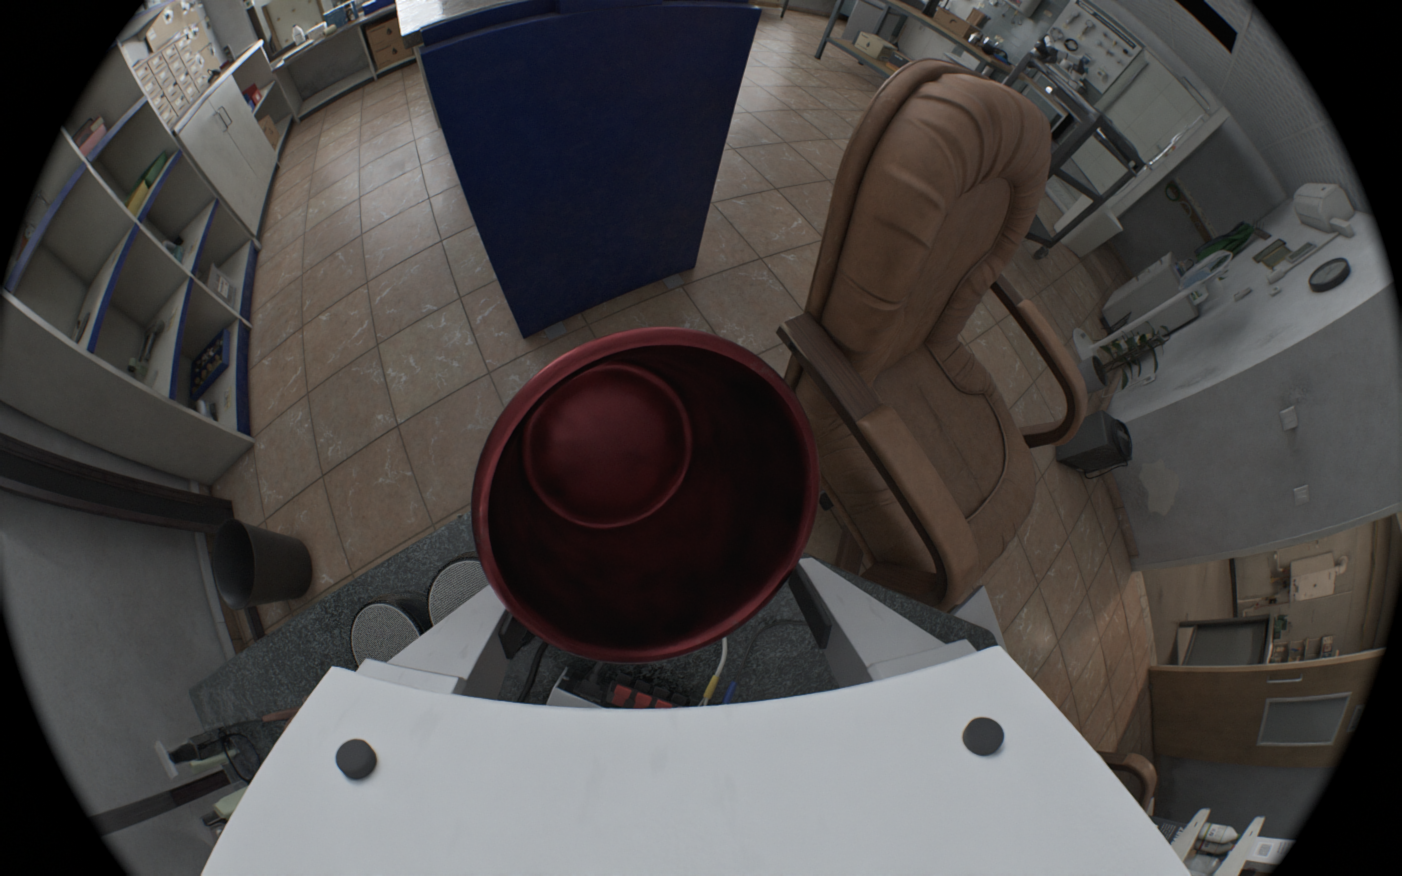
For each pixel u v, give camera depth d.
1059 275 1.852
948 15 1.191
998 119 0.260
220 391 0.785
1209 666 0.793
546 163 0.625
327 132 1.312
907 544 0.660
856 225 0.408
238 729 0.175
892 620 0.088
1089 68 1.290
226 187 0.673
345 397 0.984
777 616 0.328
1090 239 1.846
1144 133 1.281
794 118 1.732
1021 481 0.733
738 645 0.316
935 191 0.314
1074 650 1.145
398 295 1.103
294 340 0.990
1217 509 0.774
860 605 0.096
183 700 0.302
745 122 1.636
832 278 0.505
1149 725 1.096
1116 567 1.308
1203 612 1.463
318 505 0.884
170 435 0.505
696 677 0.304
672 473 0.176
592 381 0.153
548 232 0.806
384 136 1.328
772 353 1.245
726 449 0.149
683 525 0.160
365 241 1.140
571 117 0.552
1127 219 2.077
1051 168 1.066
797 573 0.116
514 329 1.135
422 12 0.295
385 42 1.281
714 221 1.373
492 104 0.441
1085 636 1.173
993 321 1.516
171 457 0.543
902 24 2.579
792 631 0.326
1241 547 0.631
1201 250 1.282
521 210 0.701
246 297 0.939
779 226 1.420
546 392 0.076
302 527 0.853
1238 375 0.565
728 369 0.097
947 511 0.476
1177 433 0.945
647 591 0.128
